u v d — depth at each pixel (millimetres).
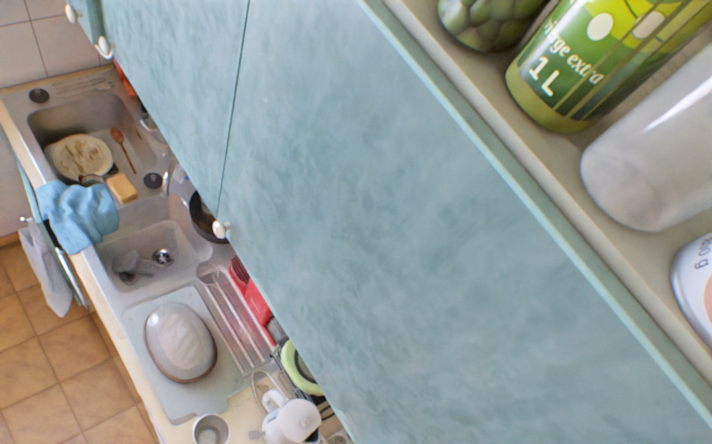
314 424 1118
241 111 620
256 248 783
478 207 360
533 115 339
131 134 1691
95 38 992
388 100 391
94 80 1629
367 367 628
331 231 557
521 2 310
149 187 1497
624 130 355
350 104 433
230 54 580
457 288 417
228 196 790
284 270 724
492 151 332
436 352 484
